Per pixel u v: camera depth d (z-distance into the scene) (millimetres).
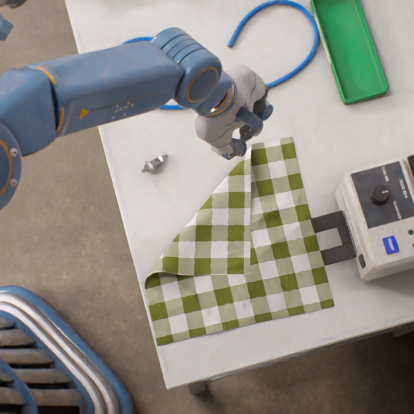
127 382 2303
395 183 1367
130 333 2331
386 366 2310
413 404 2289
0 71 2491
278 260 1458
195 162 1496
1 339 1847
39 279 2363
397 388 2298
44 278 2363
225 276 1452
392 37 1544
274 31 1547
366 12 1554
